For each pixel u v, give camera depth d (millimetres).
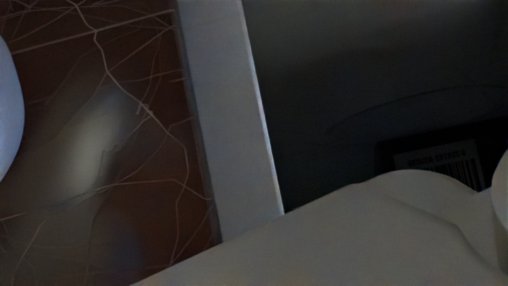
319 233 55
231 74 260
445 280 52
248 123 258
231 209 255
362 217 56
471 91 510
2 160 163
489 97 526
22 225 235
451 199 63
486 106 541
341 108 497
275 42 400
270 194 255
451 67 469
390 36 417
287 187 628
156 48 240
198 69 260
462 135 564
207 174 236
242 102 259
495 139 562
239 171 256
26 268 233
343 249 54
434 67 465
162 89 239
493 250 59
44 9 242
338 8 380
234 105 259
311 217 57
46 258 233
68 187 236
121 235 234
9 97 164
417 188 64
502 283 51
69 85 239
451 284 51
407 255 53
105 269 233
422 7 394
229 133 258
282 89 454
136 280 232
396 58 444
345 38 410
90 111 238
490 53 461
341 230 55
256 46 400
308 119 504
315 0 369
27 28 242
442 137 564
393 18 399
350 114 509
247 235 56
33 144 237
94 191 236
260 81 439
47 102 239
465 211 61
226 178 256
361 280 52
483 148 562
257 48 402
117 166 236
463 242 54
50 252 234
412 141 565
